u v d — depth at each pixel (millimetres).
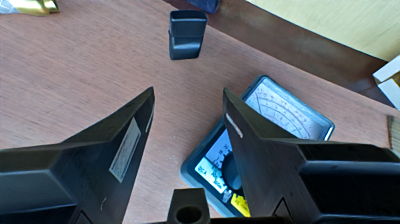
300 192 55
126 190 92
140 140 102
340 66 1947
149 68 221
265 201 80
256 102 199
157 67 224
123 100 198
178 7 1818
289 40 1965
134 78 211
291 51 1905
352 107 262
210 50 253
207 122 208
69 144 64
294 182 58
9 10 201
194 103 214
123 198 90
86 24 226
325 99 259
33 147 58
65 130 175
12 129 169
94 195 67
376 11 1794
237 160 107
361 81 1911
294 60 1861
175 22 184
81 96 191
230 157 163
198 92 222
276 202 70
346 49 2070
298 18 2028
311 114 200
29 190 51
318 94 260
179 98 213
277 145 66
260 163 80
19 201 53
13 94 180
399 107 1828
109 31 230
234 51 262
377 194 53
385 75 1863
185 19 185
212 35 265
